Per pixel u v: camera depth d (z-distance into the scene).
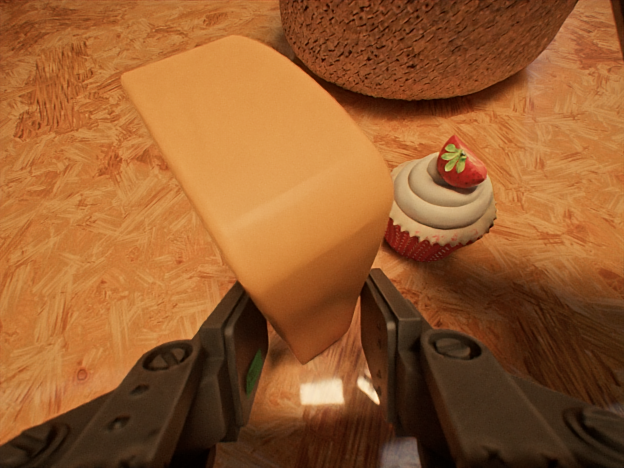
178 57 0.062
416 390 0.054
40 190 0.238
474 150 0.235
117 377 0.158
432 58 0.213
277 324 0.060
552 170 0.219
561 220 0.195
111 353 0.165
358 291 0.087
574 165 0.220
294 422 0.142
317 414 0.143
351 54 0.231
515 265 0.179
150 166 0.247
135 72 0.060
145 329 0.171
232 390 0.065
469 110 0.262
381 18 0.200
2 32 0.407
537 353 0.152
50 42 0.384
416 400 0.055
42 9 0.445
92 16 0.422
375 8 0.195
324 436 0.138
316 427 0.140
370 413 0.142
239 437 0.140
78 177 0.244
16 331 0.175
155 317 0.175
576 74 0.281
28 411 0.152
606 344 0.153
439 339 0.056
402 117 0.262
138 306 0.179
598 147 0.228
